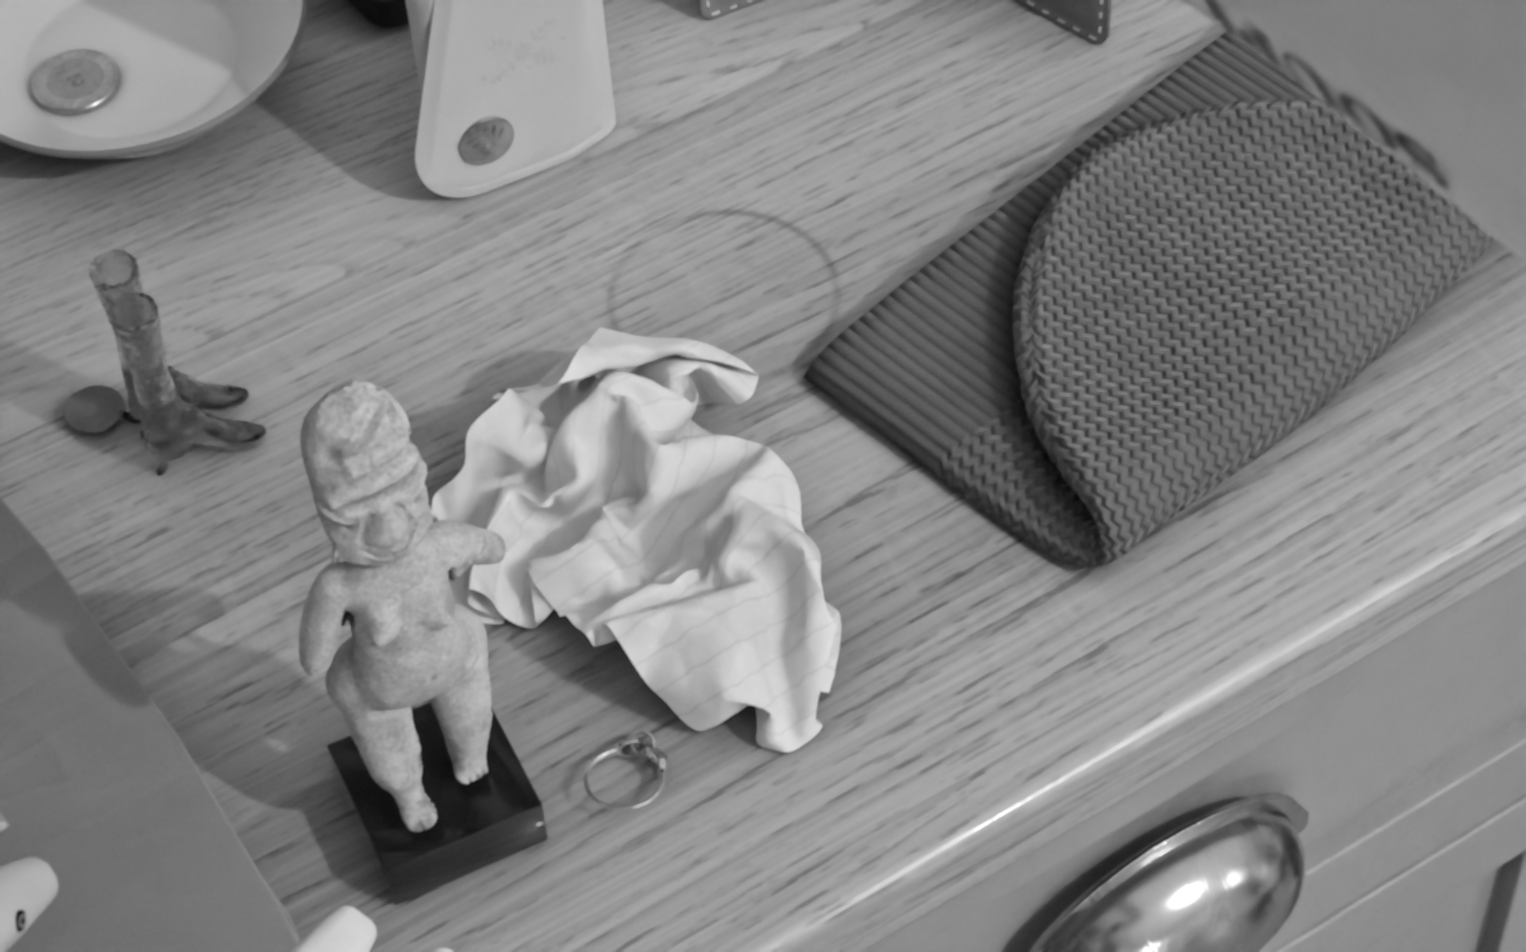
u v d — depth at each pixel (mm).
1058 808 770
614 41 931
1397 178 858
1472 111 293
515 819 745
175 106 909
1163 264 844
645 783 768
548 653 793
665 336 858
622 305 865
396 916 747
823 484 824
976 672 785
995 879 809
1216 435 807
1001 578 803
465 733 731
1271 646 787
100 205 896
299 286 874
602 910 746
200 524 823
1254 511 813
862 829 757
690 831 759
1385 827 932
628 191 892
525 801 747
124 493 830
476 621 719
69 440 842
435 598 690
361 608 685
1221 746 832
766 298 865
